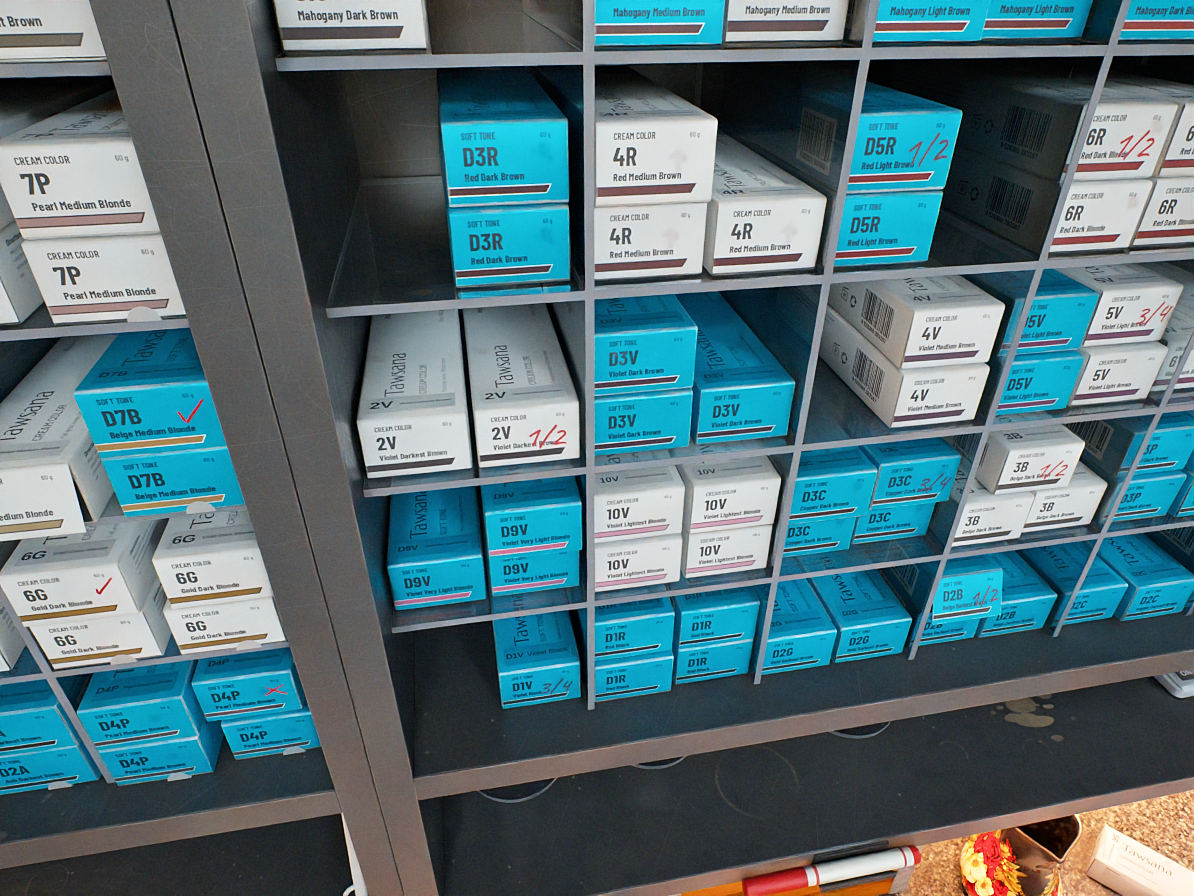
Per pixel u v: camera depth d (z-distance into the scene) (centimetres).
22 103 32.5
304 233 28.0
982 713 67.5
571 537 40.2
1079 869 85.8
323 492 32.1
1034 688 50.5
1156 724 66.5
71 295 28.7
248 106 24.0
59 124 28.7
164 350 33.1
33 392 36.7
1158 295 40.2
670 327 35.3
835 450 43.2
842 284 44.0
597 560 41.6
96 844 41.5
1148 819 90.8
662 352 35.7
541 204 31.6
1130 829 89.7
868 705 48.0
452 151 29.8
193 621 37.8
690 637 46.7
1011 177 37.7
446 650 51.5
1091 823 90.4
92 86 37.0
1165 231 37.3
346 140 42.7
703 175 31.1
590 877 55.4
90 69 25.0
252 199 25.5
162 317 29.9
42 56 24.5
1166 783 61.9
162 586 39.6
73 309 29.0
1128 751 64.3
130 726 40.4
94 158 26.4
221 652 39.4
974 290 39.2
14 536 32.2
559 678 46.8
